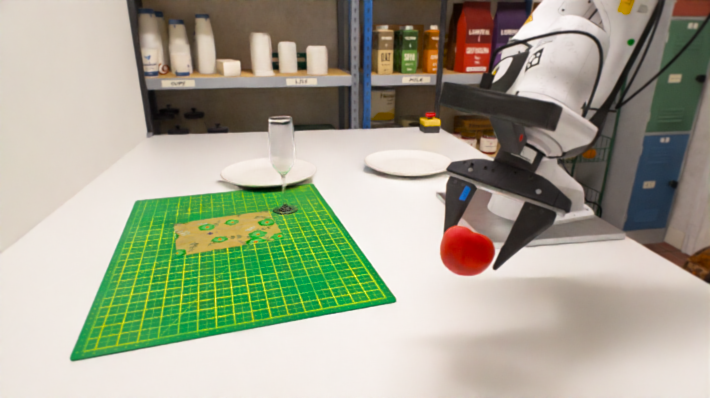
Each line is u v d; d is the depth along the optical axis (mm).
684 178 2432
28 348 584
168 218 988
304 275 756
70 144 1131
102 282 734
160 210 1033
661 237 2543
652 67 2206
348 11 2265
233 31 2239
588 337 607
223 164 1407
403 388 519
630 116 2361
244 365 555
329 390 516
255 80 1884
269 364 557
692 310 667
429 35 1966
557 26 561
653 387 522
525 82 557
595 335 611
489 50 2040
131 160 1450
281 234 906
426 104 2534
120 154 1475
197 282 734
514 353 577
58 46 1096
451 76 2019
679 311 665
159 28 2029
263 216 996
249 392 513
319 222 969
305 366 553
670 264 800
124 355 572
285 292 706
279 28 2270
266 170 1313
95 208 1052
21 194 910
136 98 1669
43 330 620
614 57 621
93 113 1280
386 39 1939
